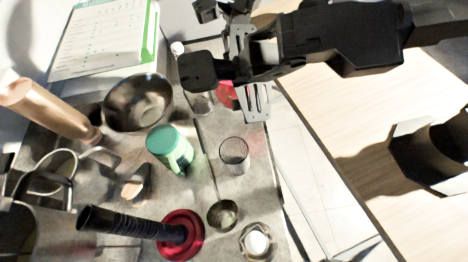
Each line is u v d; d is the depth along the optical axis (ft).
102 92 2.296
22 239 1.154
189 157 1.772
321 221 4.122
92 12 2.623
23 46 2.040
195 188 1.727
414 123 1.872
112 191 1.788
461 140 1.471
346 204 4.204
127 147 1.995
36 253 0.856
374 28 0.643
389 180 1.710
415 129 1.846
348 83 2.192
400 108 1.987
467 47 5.551
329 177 4.485
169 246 1.504
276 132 5.134
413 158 1.736
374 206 1.638
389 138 1.869
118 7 2.598
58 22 2.517
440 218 1.546
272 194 1.626
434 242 1.486
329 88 2.194
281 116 5.322
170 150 1.525
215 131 1.951
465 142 1.444
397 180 1.703
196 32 6.487
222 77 0.907
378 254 3.764
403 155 1.758
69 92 2.303
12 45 1.938
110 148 2.015
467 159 1.458
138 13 2.480
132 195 1.571
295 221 4.182
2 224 1.045
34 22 2.202
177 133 1.571
